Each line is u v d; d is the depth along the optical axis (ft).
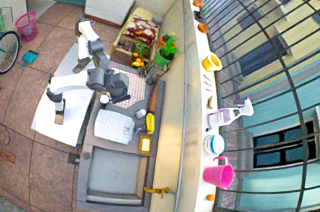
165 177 2.530
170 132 2.948
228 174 1.689
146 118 3.223
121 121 2.903
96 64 2.025
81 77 1.398
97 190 2.611
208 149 1.895
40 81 3.986
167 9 6.773
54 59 4.540
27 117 3.335
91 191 2.456
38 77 3.960
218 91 2.612
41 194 2.636
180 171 2.040
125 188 2.982
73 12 5.631
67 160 3.793
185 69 2.932
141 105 3.390
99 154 2.991
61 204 2.935
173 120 2.993
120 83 1.597
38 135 3.441
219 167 1.639
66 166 3.689
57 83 1.349
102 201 2.245
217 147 1.883
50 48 4.511
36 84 3.854
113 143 2.737
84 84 1.387
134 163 3.362
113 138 2.691
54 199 2.869
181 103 2.909
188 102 2.685
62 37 4.967
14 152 2.553
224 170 1.765
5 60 2.896
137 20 5.101
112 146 2.704
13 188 1.869
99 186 2.680
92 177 2.684
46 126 2.232
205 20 3.827
